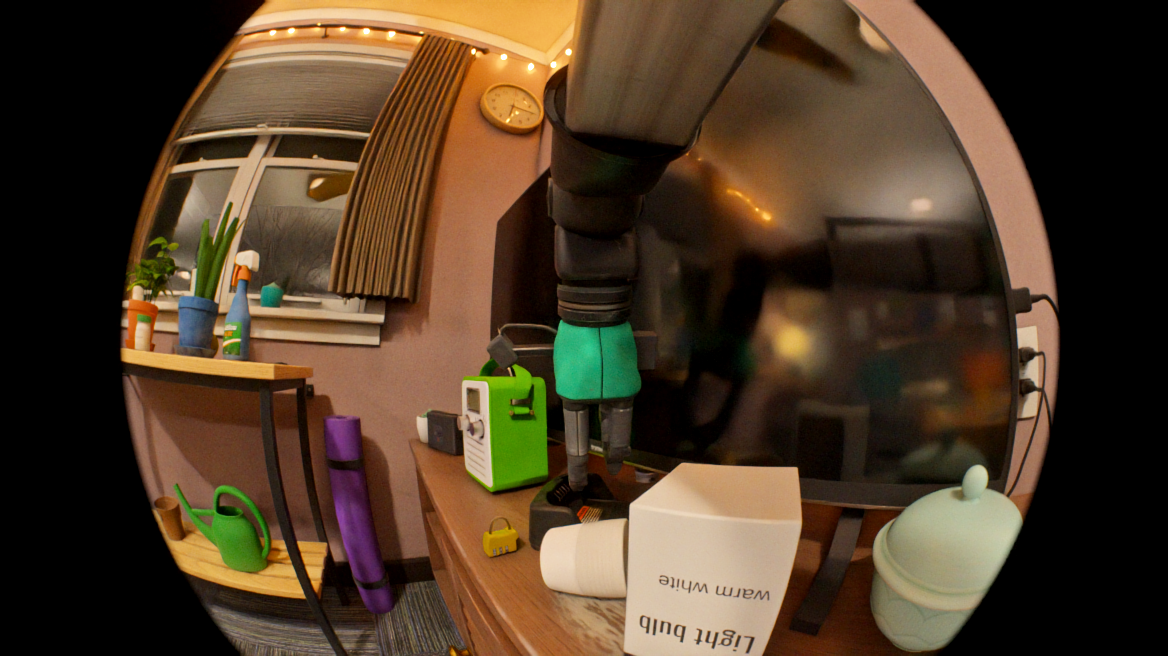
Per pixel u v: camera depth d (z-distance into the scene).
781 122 0.223
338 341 0.734
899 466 0.142
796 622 0.113
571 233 0.221
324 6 0.439
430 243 0.941
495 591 0.190
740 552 0.092
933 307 0.130
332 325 0.725
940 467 0.111
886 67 0.111
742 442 0.263
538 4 0.889
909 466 0.135
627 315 0.244
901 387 0.151
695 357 0.314
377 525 0.735
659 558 0.109
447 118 0.944
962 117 0.118
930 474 0.117
